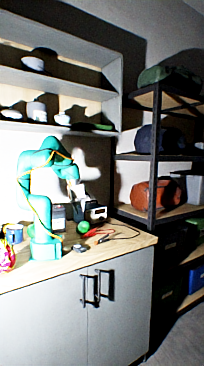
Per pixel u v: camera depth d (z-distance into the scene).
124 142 1.770
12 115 1.084
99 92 1.319
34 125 1.099
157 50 1.827
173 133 1.589
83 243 1.127
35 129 1.178
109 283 1.099
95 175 1.654
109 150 1.695
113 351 1.195
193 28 2.046
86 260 0.966
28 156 0.920
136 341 1.302
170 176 2.042
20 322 0.851
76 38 1.157
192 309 1.925
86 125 1.296
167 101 1.648
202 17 2.097
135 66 1.718
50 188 1.460
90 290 1.033
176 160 1.453
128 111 1.746
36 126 1.105
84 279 0.949
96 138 1.610
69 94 1.371
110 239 1.172
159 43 1.828
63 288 0.943
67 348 1.006
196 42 2.101
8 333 0.829
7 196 1.308
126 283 1.173
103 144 1.654
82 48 1.246
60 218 1.266
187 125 2.215
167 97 1.538
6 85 1.199
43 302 0.896
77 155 1.540
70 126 1.279
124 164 1.805
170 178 2.046
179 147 1.638
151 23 1.746
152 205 1.377
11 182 1.309
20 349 0.868
